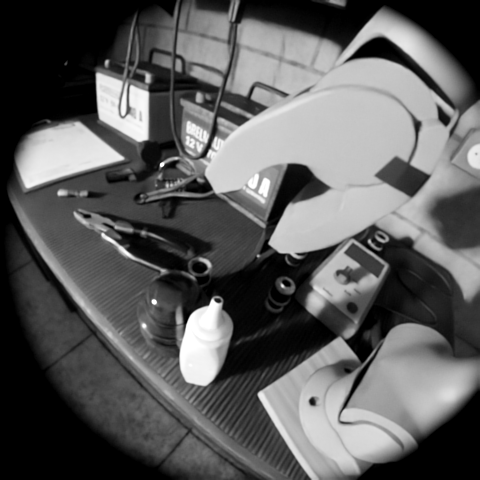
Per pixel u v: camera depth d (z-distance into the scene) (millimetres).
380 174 101
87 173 442
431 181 504
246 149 119
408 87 86
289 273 400
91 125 595
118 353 745
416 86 84
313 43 493
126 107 513
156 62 753
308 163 111
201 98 441
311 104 93
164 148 600
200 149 479
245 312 324
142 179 478
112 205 399
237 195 477
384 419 132
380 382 159
